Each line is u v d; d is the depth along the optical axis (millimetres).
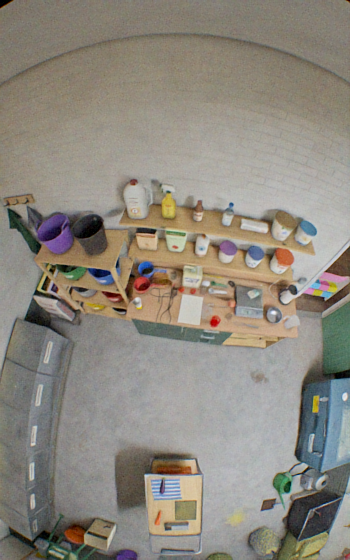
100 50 462
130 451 2046
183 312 2013
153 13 158
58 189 1384
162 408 2352
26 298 2189
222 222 1392
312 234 1240
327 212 1221
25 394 1584
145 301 2053
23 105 665
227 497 1718
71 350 2603
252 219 1452
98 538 965
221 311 2031
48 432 1791
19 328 1915
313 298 3141
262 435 2166
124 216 1417
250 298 2037
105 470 1871
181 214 1437
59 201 1508
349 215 1166
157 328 2336
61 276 2031
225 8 111
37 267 2356
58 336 2191
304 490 1625
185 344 2759
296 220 1380
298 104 635
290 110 684
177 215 1431
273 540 950
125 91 719
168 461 1848
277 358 2677
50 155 1080
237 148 990
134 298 2063
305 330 2874
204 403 2397
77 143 1018
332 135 713
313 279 1999
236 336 2342
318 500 1233
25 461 1205
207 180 1241
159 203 1481
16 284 1969
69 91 668
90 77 611
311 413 1978
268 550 813
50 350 2015
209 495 1747
